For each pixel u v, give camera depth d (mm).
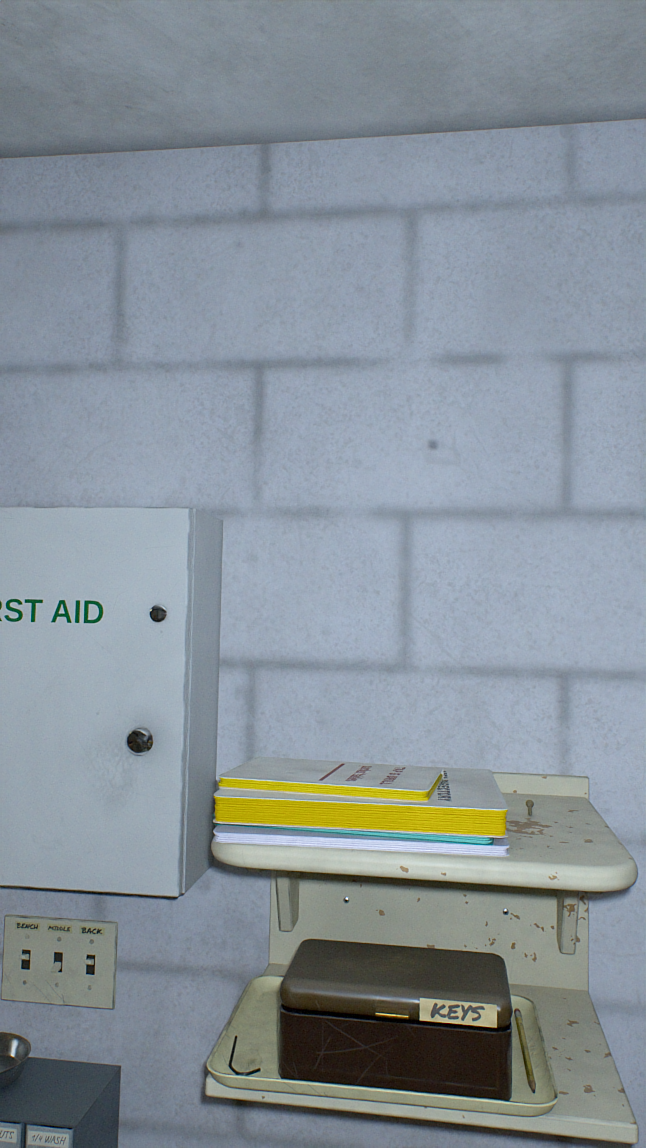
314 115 1154
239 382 1213
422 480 1169
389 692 1162
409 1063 827
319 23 979
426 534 1164
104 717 1062
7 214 1278
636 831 1107
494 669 1143
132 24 989
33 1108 1079
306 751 1174
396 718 1159
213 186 1233
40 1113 1069
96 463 1239
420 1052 826
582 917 1098
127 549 1068
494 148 1176
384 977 863
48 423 1253
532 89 1090
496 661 1143
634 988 1099
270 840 828
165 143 1230
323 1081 838
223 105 1137
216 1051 884
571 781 1108
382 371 1184
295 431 1198
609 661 1122
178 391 1226
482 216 1174
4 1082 1106
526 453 1150
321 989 845
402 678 1160
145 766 1052
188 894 1189
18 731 1078
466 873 790
